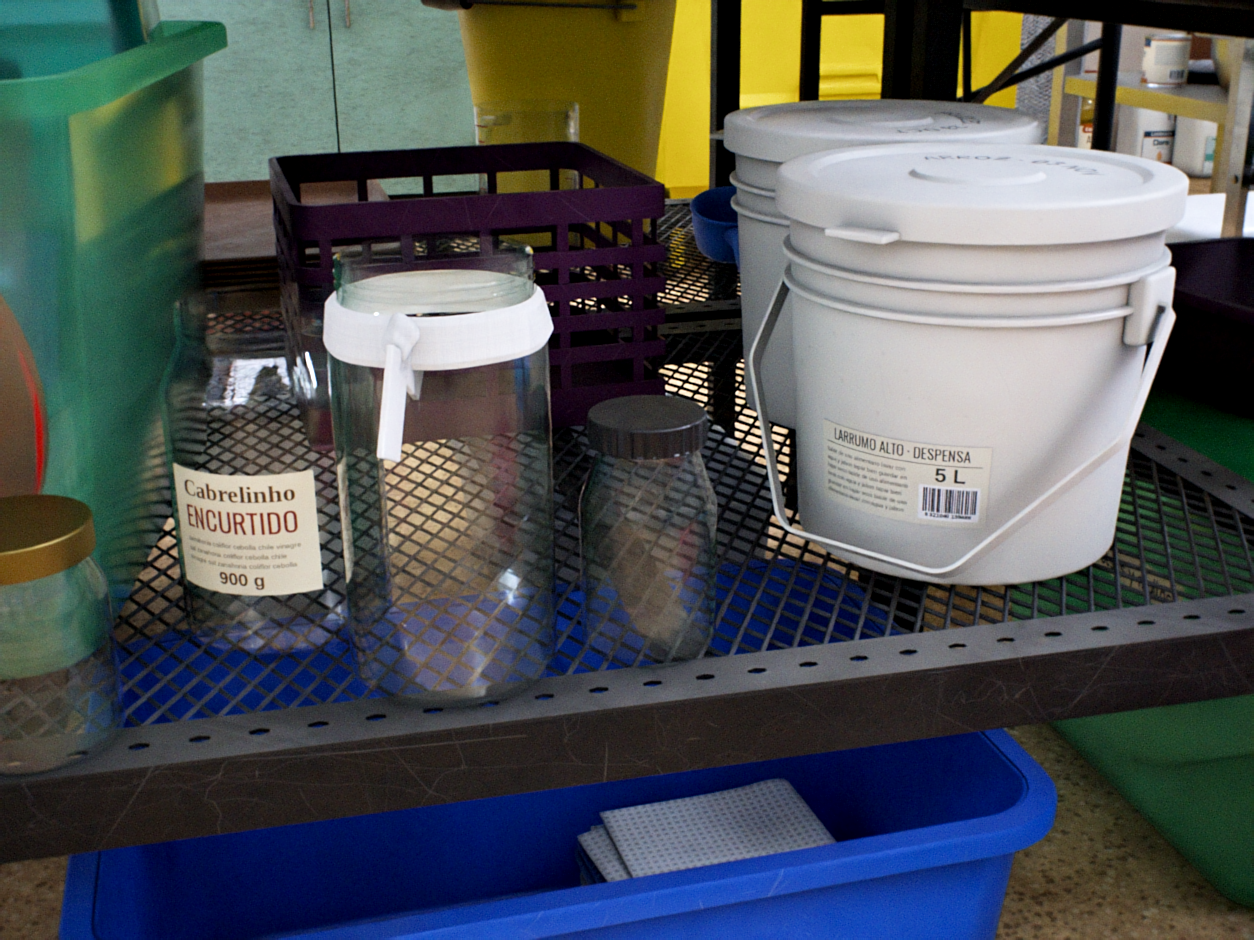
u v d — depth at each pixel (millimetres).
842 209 738
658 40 1574
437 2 1538
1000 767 894
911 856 805
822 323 784
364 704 677
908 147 882
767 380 1040
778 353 1022
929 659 711
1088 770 1343
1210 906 1157
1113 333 750
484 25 1547
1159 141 4477
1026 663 715
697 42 3010
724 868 789
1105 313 735
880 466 780
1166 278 752
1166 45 2510
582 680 696
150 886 966
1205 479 934
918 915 847
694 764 691
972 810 928
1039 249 715
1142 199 718
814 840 1026
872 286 748
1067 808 1286
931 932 856
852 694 698
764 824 1048
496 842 1155
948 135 928
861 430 781
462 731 658
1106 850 1228
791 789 1089
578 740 672
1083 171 805
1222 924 1136
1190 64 2681
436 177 3740
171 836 642
